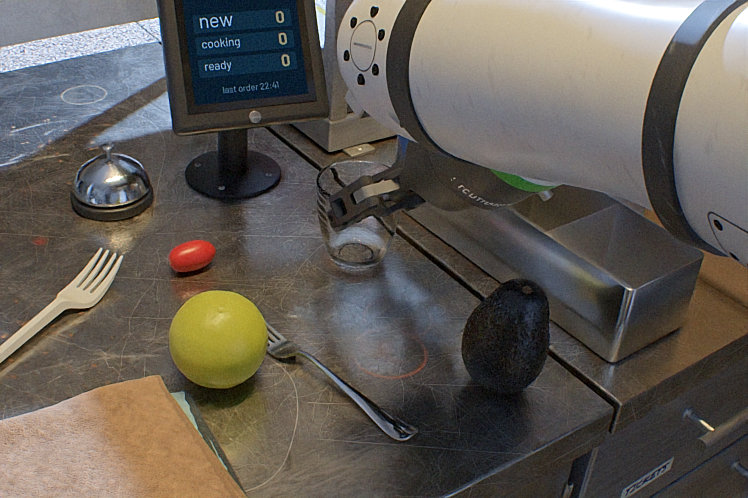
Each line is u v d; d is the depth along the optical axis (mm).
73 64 1250
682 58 323
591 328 793
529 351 703
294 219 951
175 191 982
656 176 336
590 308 787
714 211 317
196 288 842
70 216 929
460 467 679
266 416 711
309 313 823
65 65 1246
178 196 974
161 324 795
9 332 771
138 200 936
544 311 696
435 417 722
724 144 302
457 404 736
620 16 374
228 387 716
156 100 1167
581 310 797
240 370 701
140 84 1205
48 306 781
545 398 748
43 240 890
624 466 842
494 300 703
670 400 801
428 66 452
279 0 912
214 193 976
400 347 791
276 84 911
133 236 906
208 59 888
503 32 414
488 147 441
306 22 921
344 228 821
